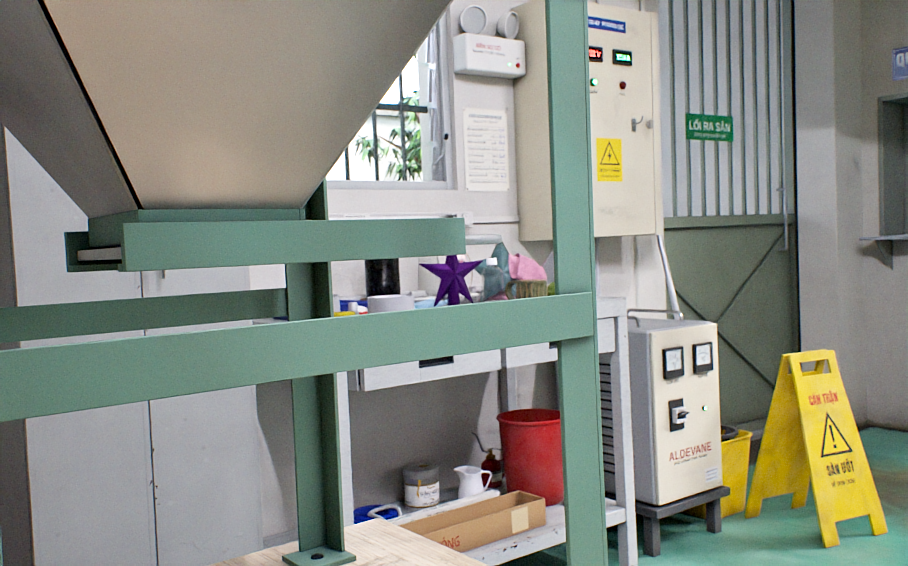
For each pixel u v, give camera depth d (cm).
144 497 181.8
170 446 184.9
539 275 257.3
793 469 308.1
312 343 29.9
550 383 308.9
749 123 485.7
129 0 31.5
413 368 205.6
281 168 38.9
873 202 434.4
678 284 391.6
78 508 174.0
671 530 295.9
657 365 268.9
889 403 434.7
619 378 250.1
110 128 33.6
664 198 535.4
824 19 422.9
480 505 238.7
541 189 287.6
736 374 418.8
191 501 187.9
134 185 35.4
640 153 307.9
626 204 303.9
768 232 433.5
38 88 35.4
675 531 294.8
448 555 59.1
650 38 310.0
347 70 38.0
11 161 165.9
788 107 441.4
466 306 34.1
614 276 328.9
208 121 35.7
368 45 37.9
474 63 275.8
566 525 38.3
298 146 38.7
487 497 249.9
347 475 194.2
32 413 24.6
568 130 37.8
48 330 50.3
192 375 27.4
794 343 447.0
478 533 224.4
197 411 188.4
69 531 173.0
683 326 278.9
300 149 38.9
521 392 300.4
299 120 38.0
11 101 39.1
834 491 280.9
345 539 63.4
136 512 180.9
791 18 437.7
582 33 38.3
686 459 277.8
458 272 221.3
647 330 269.3
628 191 304.4
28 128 39.8
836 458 284.6
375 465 263.9
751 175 486.6
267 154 38.1
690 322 287.4
